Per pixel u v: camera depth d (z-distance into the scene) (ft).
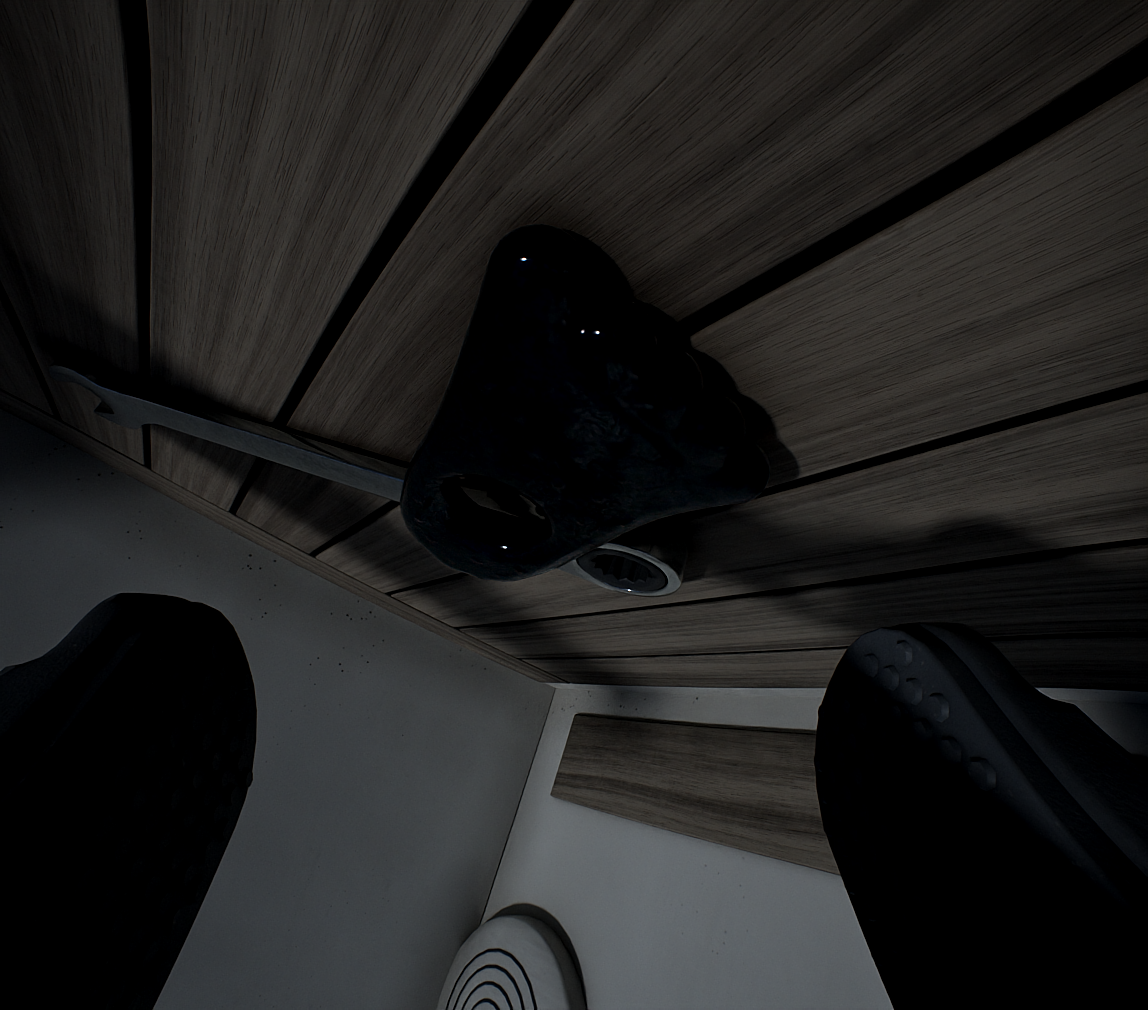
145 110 0.318
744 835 0.931
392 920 1.225
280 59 0.264
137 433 0.832
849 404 0.355
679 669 1.006
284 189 0.340
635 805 1.157
